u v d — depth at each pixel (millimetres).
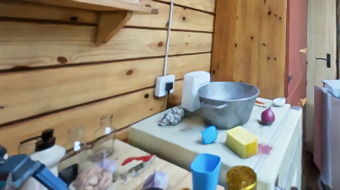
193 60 1095
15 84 476
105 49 666
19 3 481
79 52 597
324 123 1237
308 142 1917
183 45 1020
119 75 710
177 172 524
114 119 694
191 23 1079
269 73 1065
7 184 233
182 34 1013
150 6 630
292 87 1125
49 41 533
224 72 1188
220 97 874
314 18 2035
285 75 1027
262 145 594
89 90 622
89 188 388
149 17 828
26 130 493
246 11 1180
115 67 697
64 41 563
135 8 581
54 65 546
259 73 1090
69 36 574
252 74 1107
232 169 420
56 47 546
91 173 410
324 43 1918
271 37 1089
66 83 567
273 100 974
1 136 455
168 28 929
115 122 697
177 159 572
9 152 467
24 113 490
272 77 1055
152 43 842
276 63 1056
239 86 903
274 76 1051
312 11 2063
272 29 1093
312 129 1903
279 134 675
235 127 685
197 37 1128
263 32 1114
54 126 543
